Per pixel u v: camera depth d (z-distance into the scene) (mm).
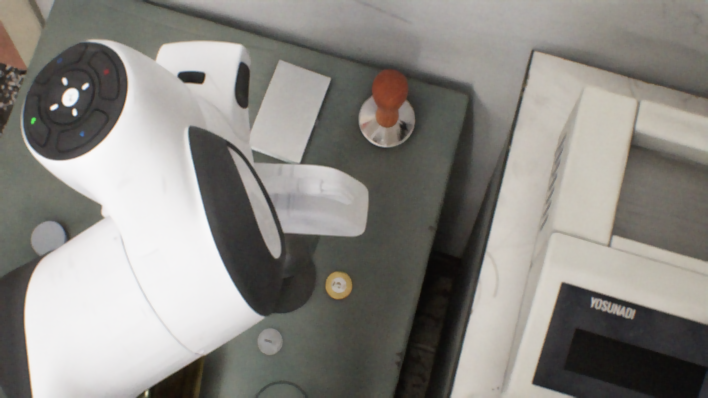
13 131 1166
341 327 1106
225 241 622
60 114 623
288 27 1201
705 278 869
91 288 632
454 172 1428
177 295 624
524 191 1021
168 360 648
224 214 627
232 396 1086
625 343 876
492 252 1004
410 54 1174
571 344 883
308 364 1095
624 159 898
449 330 1454
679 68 1042
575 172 894
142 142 620
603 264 872
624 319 872
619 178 893
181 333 634
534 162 1029
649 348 874
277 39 1200
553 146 1034
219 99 759
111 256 633
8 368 635
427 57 1169
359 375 1092
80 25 1203
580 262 872
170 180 624
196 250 620
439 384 1337
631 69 1069
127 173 617
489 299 991
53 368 630
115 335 631
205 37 1199
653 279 868
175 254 621
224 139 663
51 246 1118
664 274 869
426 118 1172
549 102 1047
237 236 626
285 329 1105
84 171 618
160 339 635
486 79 1174
